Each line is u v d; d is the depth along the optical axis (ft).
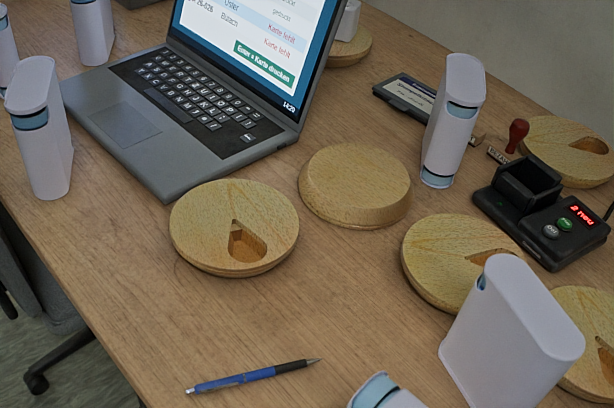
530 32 2.673
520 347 1.504
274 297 2.038
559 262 2.095
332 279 2.094
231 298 2.029
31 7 3.274
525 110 2.798
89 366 4.708
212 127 2.491
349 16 2.789
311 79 2.339
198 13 2.681
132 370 1.852
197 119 2.524
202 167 2.342
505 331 1.548
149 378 1.838
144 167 2.333
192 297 2.026
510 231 2.226
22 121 1.968
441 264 2.037
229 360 1.886
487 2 2.772
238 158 2.381
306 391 1.830
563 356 1.409
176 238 2.062
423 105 2.675
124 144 2.415
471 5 2.858
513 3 2.659
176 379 1.839
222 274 2.018
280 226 2.112
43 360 4.387
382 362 1.900
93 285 2.044
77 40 2.772
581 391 1.774
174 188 2.264
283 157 2.477
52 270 2.094
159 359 1.879
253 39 2.489
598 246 2.203
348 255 2.163
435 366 1.898
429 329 1.983
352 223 2.214
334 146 2.395
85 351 4.788
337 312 2.010
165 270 2.092
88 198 2.297
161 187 2.266
